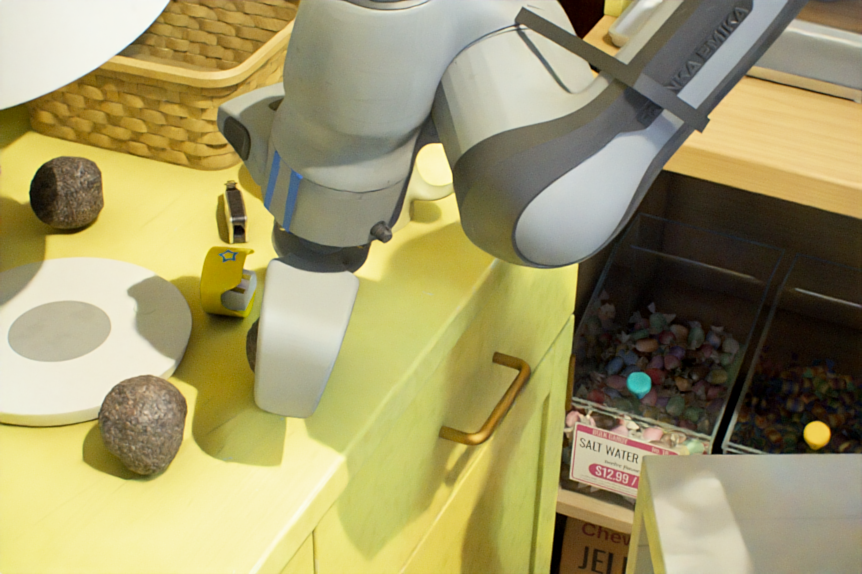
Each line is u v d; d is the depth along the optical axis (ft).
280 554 3.065
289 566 3.250
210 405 3.385
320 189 2.877
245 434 3.307
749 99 4.869
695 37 2.517
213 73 4.013
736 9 2.503
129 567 2.957
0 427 3.292
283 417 3.360
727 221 6.830
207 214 4.050
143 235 3.955
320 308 2.991
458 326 3.749
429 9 2.629
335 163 2.839
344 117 2.743
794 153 4.582
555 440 5.167
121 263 3.740
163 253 3.887
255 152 3.012
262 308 2.967
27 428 3.294
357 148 2.810
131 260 3.856
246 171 4.244
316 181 2.866
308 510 3.146
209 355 3.537
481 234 2.717
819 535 3.918
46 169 3.884
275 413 3.070
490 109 2.698
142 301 3.607
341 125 2.757
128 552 2.992
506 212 2.645
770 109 4.818
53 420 3.274
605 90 2.583
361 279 3.818
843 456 4.185
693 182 6.801
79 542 3.008
